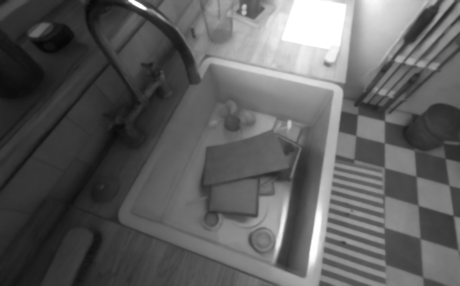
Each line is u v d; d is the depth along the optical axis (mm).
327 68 712
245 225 702
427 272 1184
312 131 843
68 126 466
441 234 1274
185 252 460
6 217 397
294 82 706
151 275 441
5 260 407
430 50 1252
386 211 1341
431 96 1509
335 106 649
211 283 433
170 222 711
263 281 433
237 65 740
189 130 731
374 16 1192
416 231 1284
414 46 1261
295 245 601
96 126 539
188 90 690
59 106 422
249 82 774
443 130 1503
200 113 787
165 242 474
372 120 1664
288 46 767
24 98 411
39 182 439
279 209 724
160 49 704
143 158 568
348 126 1642
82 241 432
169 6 687
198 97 730
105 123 565
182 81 696
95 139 547
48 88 422
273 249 667
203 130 868
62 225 491
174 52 807
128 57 579
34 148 418
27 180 415
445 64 1292
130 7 306
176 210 729
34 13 520
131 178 542
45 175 447
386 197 1382
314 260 457
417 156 1514
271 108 863
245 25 829
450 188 1404
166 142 601
